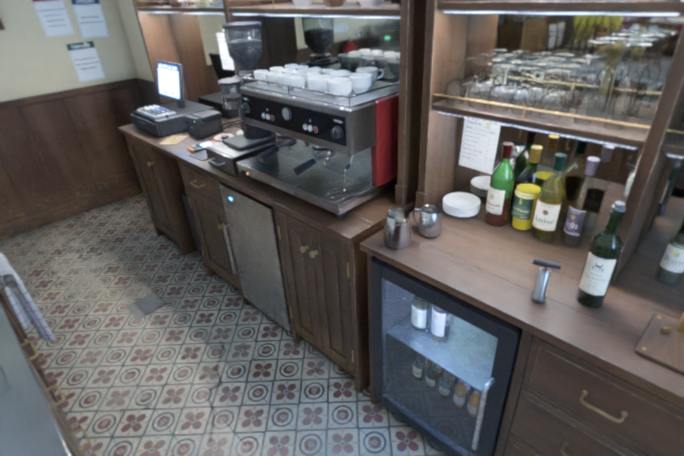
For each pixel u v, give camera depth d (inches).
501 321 49.45
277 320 94.46
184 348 93.80
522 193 58.52
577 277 51.78
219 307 105.23
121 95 151.03
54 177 144.60
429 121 60.09
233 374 86.89
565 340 43.11
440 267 54.85
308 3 73.32
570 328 44.51
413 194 71.37
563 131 48.05
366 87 64.90
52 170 143.49
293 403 80.24
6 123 130.57
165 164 112.78
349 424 75.91
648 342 41.77
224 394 82.74
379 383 73.37
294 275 81.81
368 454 70.97
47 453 35.92
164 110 111.63
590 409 45.24
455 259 56.23
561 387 46.79
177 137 107.44
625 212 46.54
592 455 47.50
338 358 81.88
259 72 73.62
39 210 144.66
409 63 59.13
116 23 142.62
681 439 39.41
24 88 130.87
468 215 64.94
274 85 72.79
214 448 73.15
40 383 57.95
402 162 66.59
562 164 53.53
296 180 72.54
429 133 61.12
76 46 136.75
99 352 93.94
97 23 138.75
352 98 63.05
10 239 139.69
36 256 129.82
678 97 39.78
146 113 110.63
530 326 45.40
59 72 135.86
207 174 88.46
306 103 64.20
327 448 72.21
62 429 53.90
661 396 38.23
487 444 59.09
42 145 139.10
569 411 47.52
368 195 67.99
